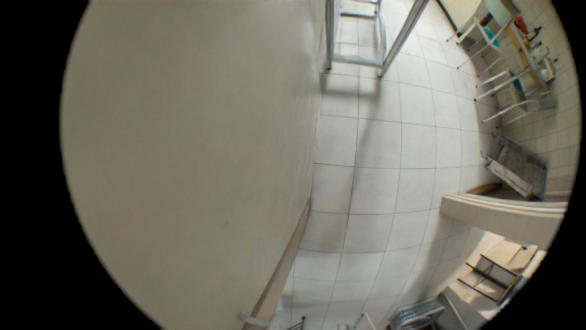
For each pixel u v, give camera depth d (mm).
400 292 557
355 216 781
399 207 775
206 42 57
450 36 1091
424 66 996
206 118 69
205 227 59
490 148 792
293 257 348
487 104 891
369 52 1035
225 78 81
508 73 492
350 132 903
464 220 473
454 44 1062
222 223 76
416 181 806
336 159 870
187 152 55
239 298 60
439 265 587
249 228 115
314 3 551
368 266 676
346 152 877
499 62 775
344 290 621
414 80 969
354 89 967
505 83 510
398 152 859
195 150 60
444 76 971
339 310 544
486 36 571
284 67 192
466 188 746
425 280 559
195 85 57
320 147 891
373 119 916
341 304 570
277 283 177
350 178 840
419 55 1023
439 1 1212
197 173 61
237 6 71
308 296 611
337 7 1001
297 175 359
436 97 931
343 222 776
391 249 699
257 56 117
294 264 706
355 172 846
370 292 595
